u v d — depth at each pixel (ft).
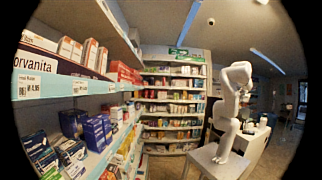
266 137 1.518
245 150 1.529
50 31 0.396
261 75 9.109
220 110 1.406
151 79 5.068
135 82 2.390
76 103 1.264
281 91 5.906
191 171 3.658
